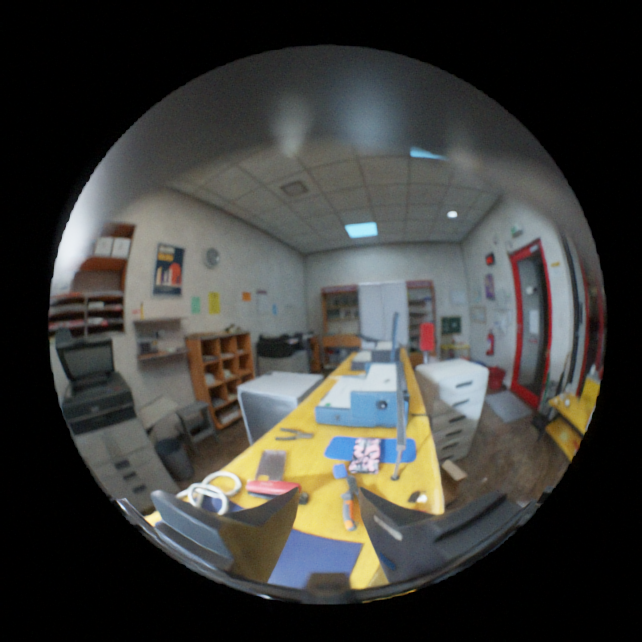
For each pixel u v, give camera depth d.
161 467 0.603
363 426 0.617
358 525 0.195
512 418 1.198
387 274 4.402
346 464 0.428
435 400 1.046
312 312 5.064
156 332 1.345
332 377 1.249
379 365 0.959
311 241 4.131
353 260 4.638
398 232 3.608
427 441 0.463
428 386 1.140
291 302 4.350
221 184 1.595
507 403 1.545
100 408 0.305
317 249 4.723
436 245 3.933
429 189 1.896
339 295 4.798
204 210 1.870
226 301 2.475
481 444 1.107
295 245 4.297
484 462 0.855
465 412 1.037
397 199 2.322
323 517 0.237
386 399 0.588
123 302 0.980
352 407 0.626
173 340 1.610
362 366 1.354
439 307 4.045
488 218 2.024
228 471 0.358
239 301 2.743
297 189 2.066
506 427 1.128
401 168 1.568
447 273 3.909
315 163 1.567
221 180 1.518
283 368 2.849
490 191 1.397
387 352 1.293
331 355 4.566
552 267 0.764
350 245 4.525
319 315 5.008
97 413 0.265
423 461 0.376
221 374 1.971
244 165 1.383
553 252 0.674
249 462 0.419
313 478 0.374
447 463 0.827
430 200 2.182
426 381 1.179
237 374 2.250
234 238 2.548
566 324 0.615
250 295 2.997
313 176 1.822
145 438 0.589
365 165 1.601
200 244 1.930
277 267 3.795
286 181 1.865
